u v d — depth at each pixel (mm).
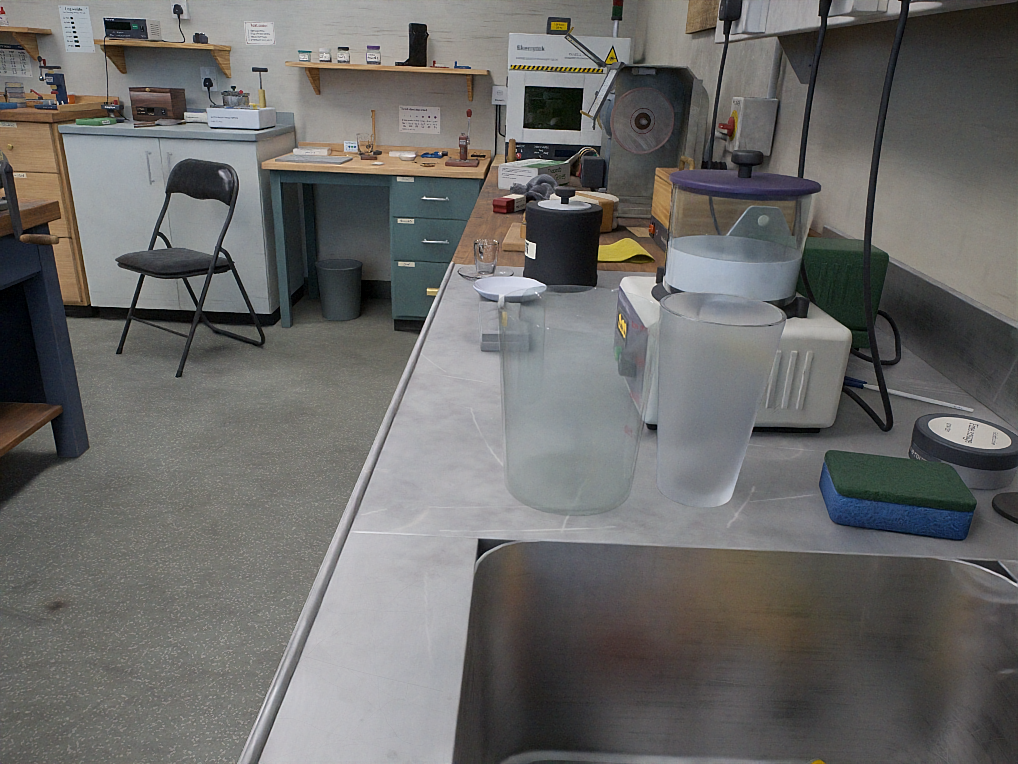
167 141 3433
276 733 375
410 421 711
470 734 454
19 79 3933
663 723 588
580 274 1143
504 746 582
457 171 3448
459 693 404
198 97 3950
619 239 1539
